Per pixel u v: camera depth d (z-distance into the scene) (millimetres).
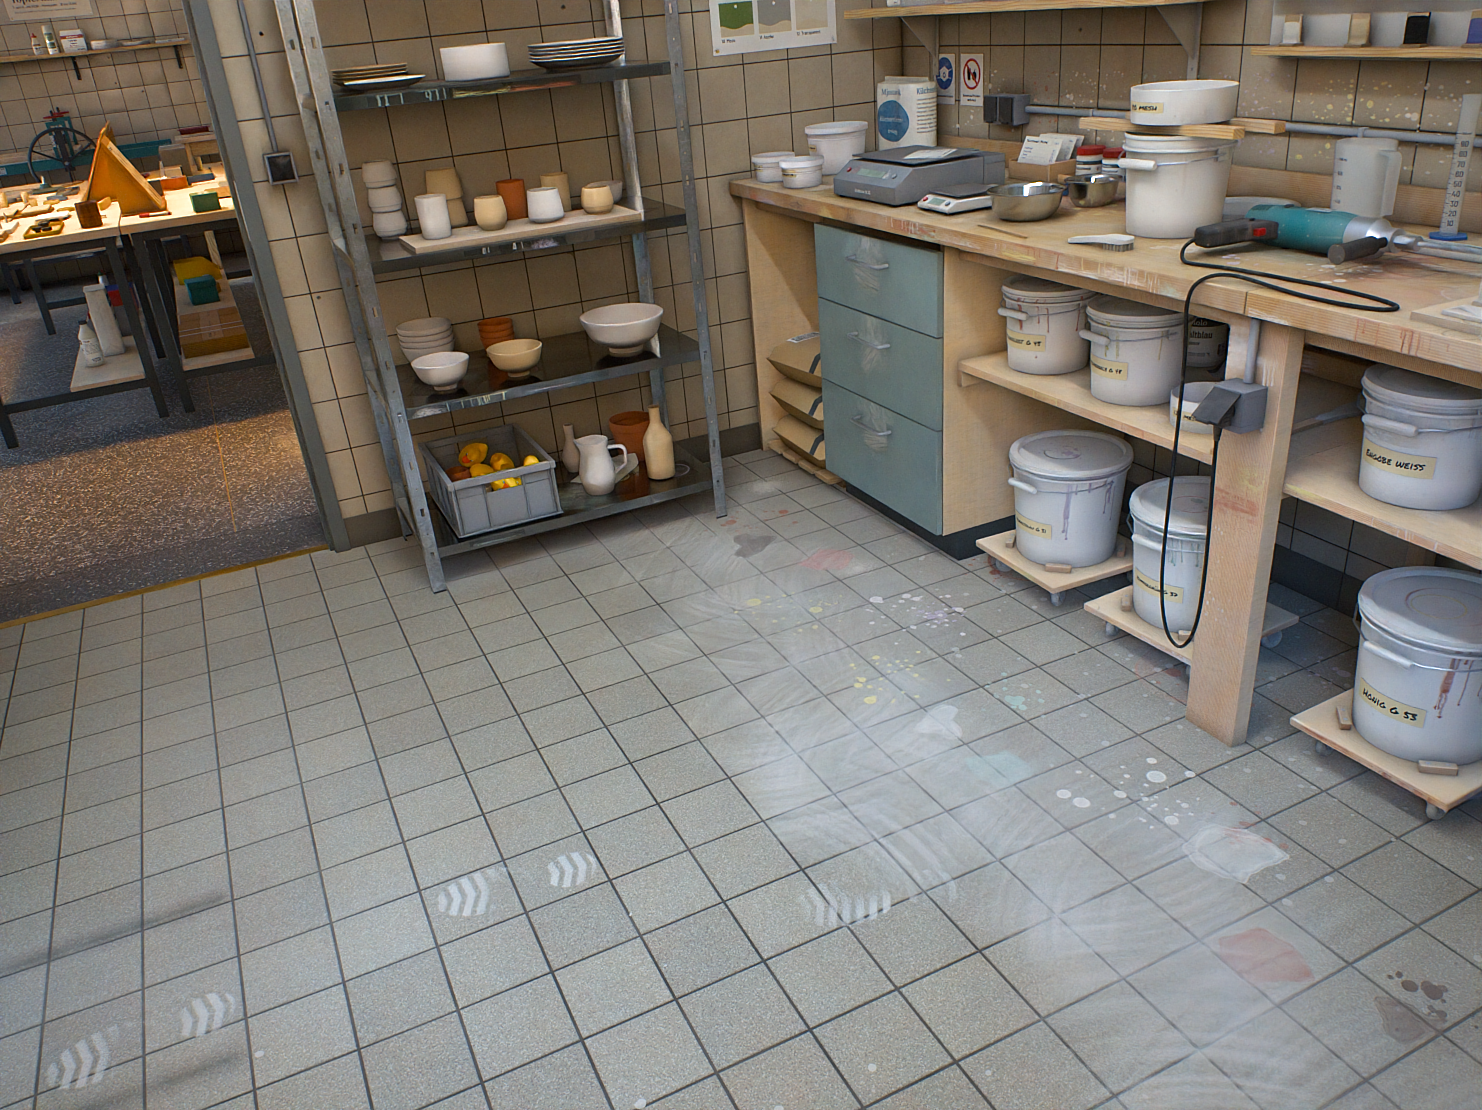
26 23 7435
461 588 3123
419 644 2856
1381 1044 1583
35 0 7408
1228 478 2042
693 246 3054
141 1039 1772
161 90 7910
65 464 4360
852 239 2962
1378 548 2501
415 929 1950
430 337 3103
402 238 2909
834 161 3404
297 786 2352
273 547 3480
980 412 2869
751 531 3311
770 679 2573
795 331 3778
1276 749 2203
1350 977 1694
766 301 3689
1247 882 1891
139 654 2926
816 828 2098
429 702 2604
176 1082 1692
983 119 3241
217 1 2763
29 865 2183
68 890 2108
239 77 2846
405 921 1969
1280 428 1923
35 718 2678
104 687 2786
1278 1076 1553
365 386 3266
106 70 7723
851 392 3182
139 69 7807
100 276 6104
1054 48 2996
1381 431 1835
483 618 2954
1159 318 2276
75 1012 1834
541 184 3164
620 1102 1606
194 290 5855
